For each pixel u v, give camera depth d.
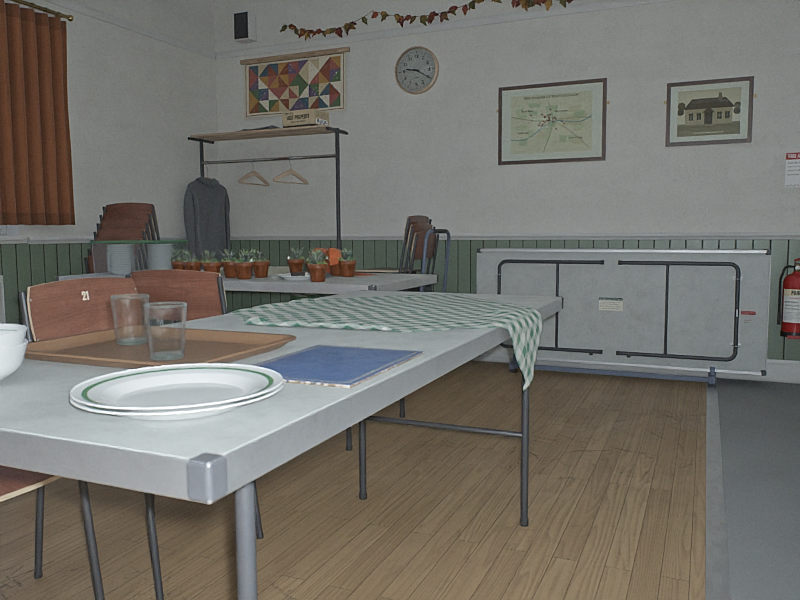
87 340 1.388
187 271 2.548
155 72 5.296
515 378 4.553
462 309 1.968
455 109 5.117
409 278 3.278
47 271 4.473
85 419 0.837
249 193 5.903
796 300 4.183
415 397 4.051
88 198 4.759
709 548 2.109
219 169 6.006
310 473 2.790
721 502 2.463
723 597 1.828
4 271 4.198
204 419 0.834
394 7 5.241
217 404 0.821
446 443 3.172
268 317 1.814
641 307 4.509
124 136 5.035
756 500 2.485
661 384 4.351
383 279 3.222
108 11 4.867
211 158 5.921
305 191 5.683
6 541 2.192
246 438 0.756
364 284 2.927
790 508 2.412
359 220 5.508
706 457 2.949
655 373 4.392
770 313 4.396
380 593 1.863
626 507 2.429
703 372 4.569
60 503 2.497
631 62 4.607
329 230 5.624
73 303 2.065
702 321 4.370
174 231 5.537
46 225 4.463
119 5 4.956
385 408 3.805
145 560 2.059
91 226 4.789
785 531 2.229
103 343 1.385
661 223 4.616
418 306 2.056
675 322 4.434
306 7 5.538
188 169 5.664
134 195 5.139
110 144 4.919
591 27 4.689
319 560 2.052
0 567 2.021
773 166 4.328
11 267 4.240
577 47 4.736
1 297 4.091
